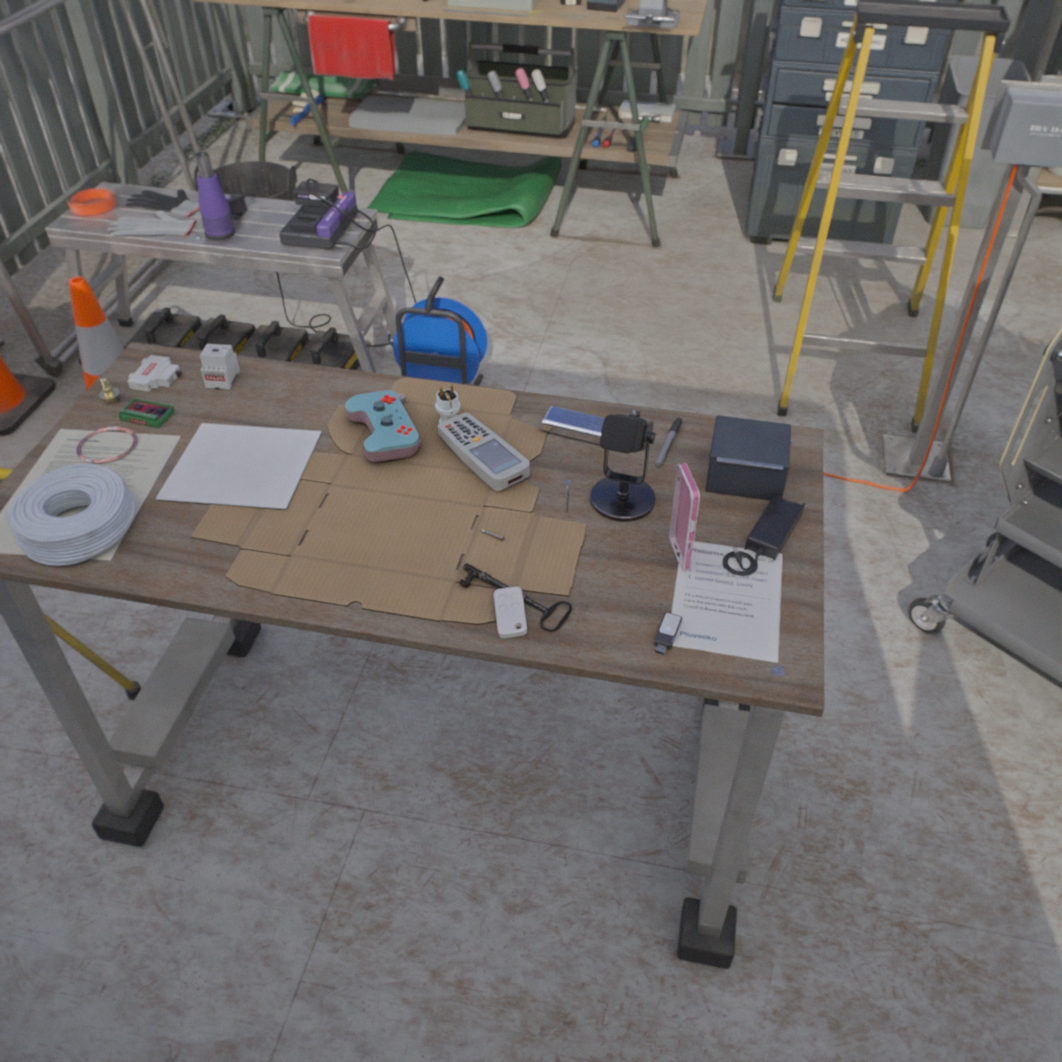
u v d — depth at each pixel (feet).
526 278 12.007
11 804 6.758
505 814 6.712
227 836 6.588
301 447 5.392
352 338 9.613
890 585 8.282
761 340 11.016
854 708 7.362
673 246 12.611
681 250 12.534
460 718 7.287
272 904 6.246
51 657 5.406
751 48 13.541
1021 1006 5.804
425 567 4.729
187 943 6.063
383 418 5.324
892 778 6.925
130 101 13.056
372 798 6.799
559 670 4.334
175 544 4.853
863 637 7.866
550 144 12.356
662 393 10.276
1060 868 6.437
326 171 14.232
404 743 7.126
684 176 14.141
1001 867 6.441
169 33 13.754
